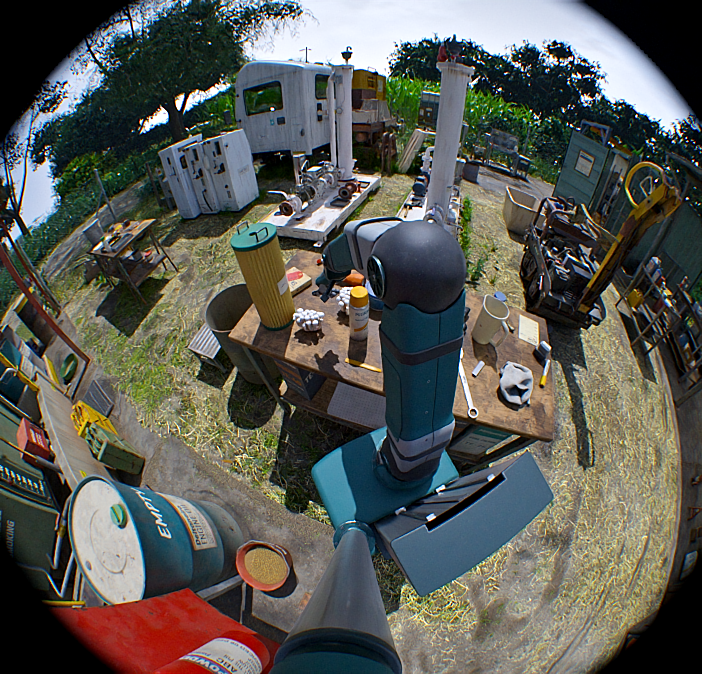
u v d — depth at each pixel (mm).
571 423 1475
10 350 719
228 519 1118
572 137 3231
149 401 1609
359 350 890
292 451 1471
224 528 994
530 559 935
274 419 1593
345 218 2962
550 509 1121
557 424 1486
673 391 1422
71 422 1112
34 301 922
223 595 838
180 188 3006
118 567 324
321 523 1206
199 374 1780
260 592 898
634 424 1342
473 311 1001
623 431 1333
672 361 1701
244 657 198
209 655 149
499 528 231
